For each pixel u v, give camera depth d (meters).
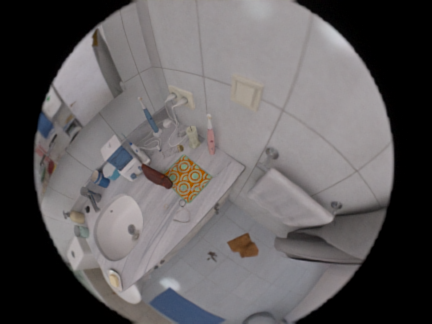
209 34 0.197
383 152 0.080
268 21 0.107
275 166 0.416
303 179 0.349
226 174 0.548
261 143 0.388
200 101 0.439
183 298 0.773
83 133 0.350
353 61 0.056
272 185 0.359
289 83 0.190
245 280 0.893
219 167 0.565
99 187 0.526
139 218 0.610
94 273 0.513
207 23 0.169
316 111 0.187
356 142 0.142
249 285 0.855
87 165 0.436
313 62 0.121
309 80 0.154
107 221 0.521
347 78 0.089
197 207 0.486
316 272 0.769
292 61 0.150
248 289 0.829
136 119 0.577
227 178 0.540
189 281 0.904
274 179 0.330
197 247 1.100
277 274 0.881
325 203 0.324
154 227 0.445
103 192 0.513
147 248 0.400
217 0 0.101
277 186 0.342
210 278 0.926
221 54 0.233
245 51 0.194
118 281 0.281
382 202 0.097
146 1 0.112
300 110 0.216
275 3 0.063
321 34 0.066
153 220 0.459
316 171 0.286
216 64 0.268
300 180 0.363
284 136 0.301
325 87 0.138
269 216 0.831
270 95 0.245
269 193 0.413
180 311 0.661
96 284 0.397
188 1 0.116
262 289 0.807
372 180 0.128
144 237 0.422
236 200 1.122
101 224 0.476
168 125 0.676
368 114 0.088
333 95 0.135
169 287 0.840
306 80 0.159
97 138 0.432
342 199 0.248
